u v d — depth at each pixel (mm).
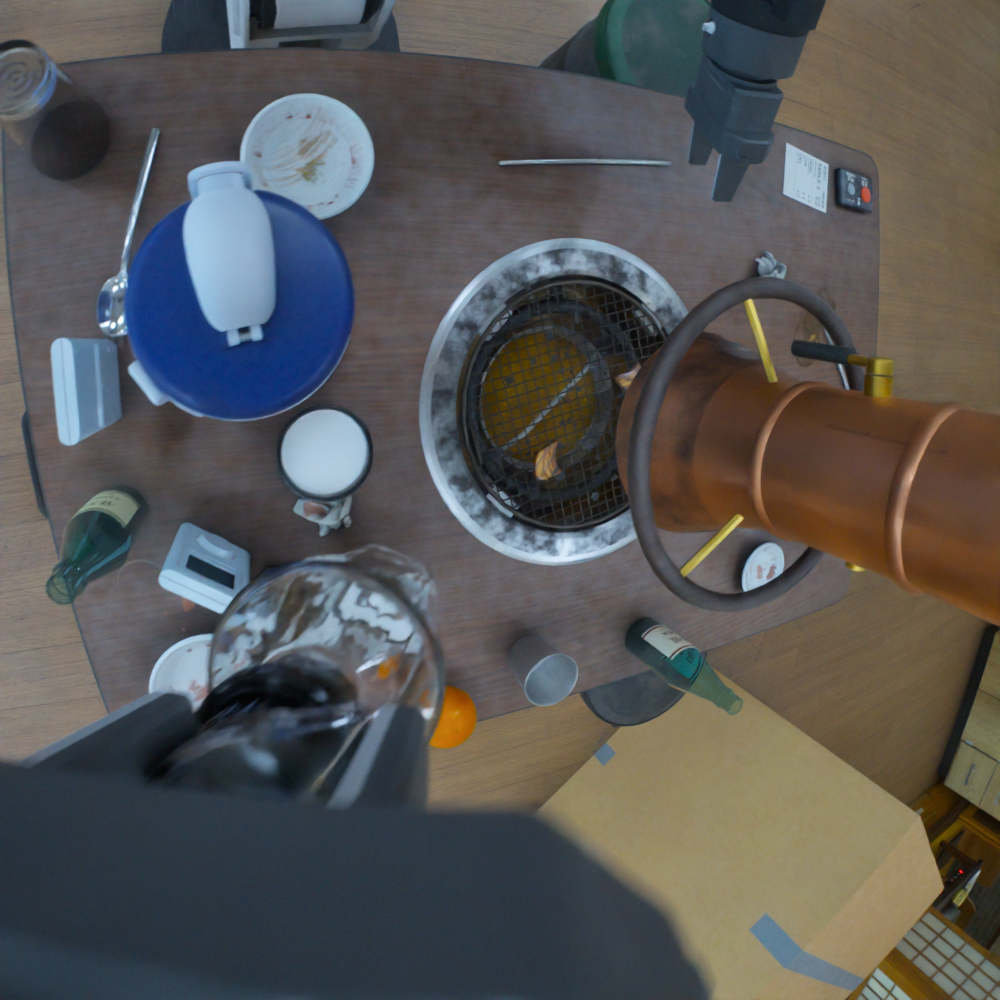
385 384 600
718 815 1446
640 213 654
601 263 651
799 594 953
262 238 264
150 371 288
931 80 1727
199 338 293
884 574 311
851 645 2338
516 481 688
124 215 457
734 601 451
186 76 439
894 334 1941
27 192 413
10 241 419
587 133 603
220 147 473
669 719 1778
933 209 1885
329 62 484
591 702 1207
